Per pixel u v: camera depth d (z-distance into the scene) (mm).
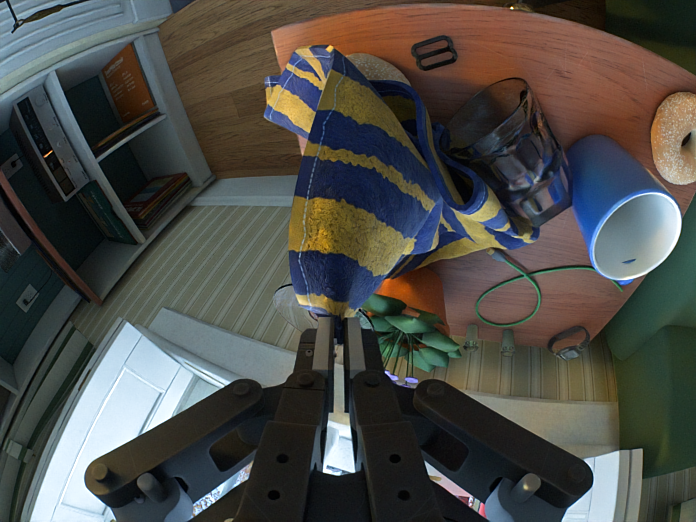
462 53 149
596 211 120
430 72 170
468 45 142
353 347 96
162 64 749
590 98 125
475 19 124
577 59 110
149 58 670
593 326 290
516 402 373
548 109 151
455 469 62
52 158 507
